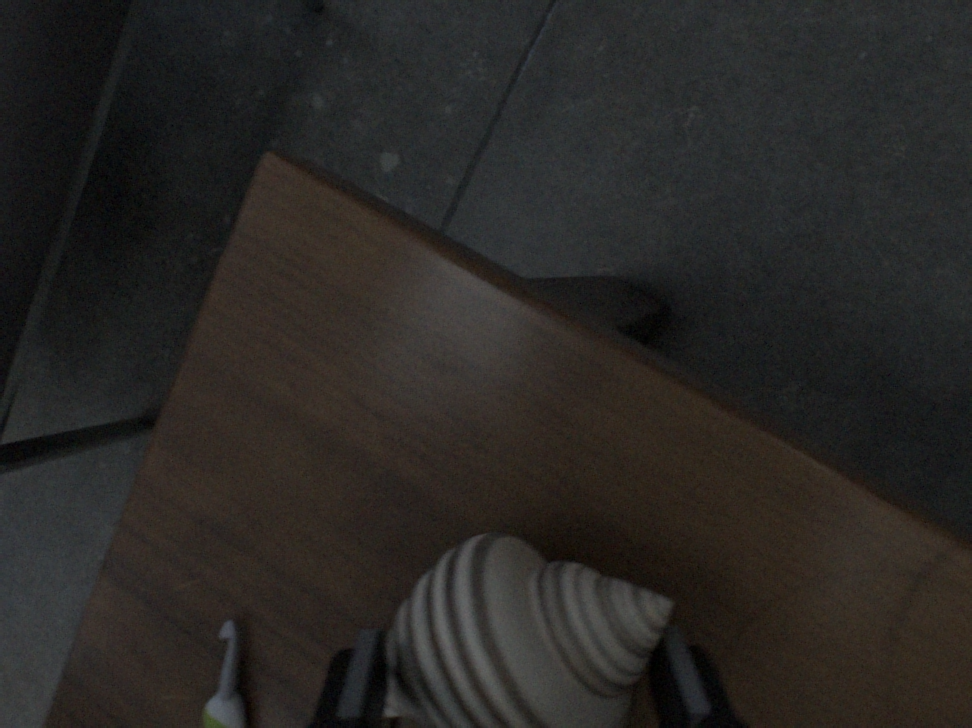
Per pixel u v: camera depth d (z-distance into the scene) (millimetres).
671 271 916
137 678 323
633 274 930
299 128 1045
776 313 885
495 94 955
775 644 237
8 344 838
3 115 695
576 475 250
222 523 297
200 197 1109
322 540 284
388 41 989
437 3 963
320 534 284
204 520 300
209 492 297
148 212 1141
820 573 230
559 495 253
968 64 791
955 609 219
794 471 229
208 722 301
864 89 825
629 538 247
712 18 865
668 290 920
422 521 270
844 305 861
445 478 265
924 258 829
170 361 1163
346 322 269
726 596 240
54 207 798
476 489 262
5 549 1331
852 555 226
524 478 256
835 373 873
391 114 1001
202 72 1082
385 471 272
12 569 1332
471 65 959
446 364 259
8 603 1347
